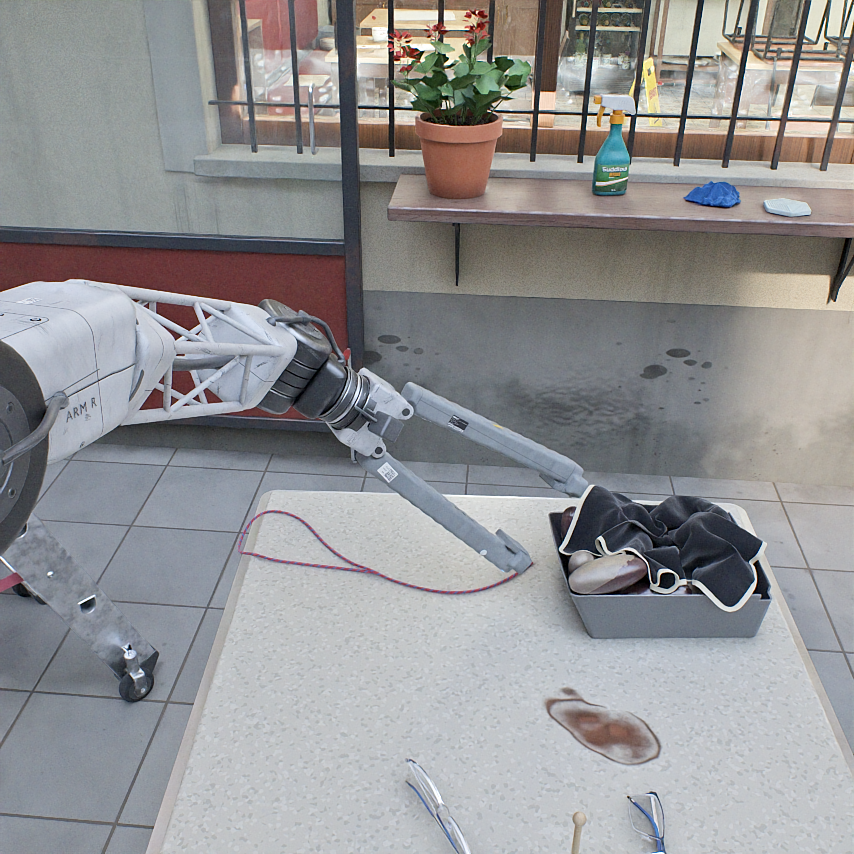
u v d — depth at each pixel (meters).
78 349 0.550
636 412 2.659
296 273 2.455
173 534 2.497
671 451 2.714
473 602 1.192
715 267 2.421
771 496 2.673
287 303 2.502
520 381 2.641
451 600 1.195
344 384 0.979
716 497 2.667
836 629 2.204
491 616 1.170
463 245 2.452
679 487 2.709
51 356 0.526
